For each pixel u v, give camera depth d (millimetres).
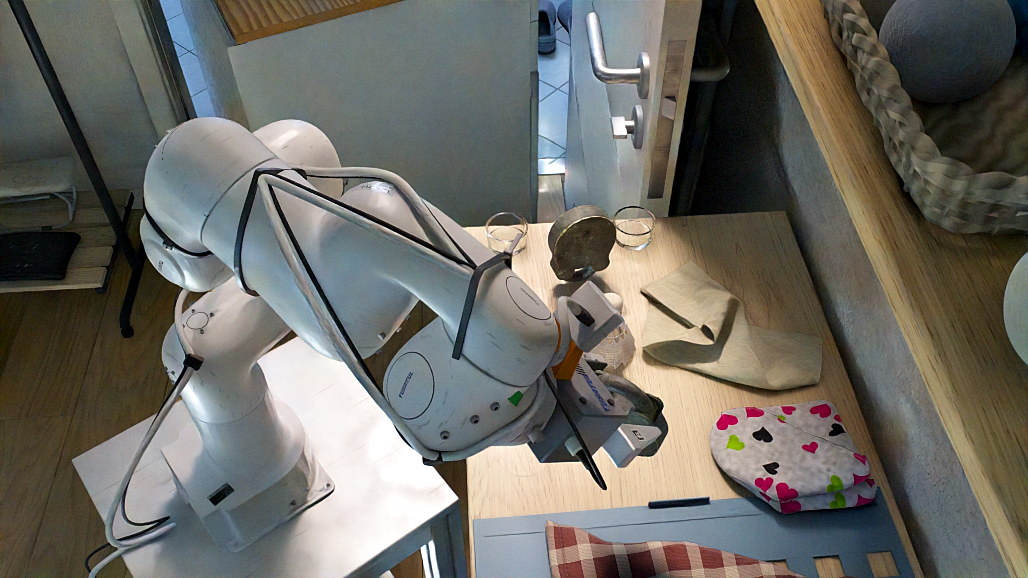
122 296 2283
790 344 1028
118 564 1817
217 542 989
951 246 468
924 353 430
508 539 876
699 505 899
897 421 925
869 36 503
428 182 2113
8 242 2135
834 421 929
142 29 2083
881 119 507
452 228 600
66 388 2099
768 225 1160
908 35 500
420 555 1826
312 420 1114
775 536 877
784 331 1046
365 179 2022
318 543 1008
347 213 572
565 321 597
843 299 1044
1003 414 400
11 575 1803
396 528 1019
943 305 442
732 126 1446
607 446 710
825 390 992
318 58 1765
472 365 574
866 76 521
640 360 1020
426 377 582
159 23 2131
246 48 1683
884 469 961
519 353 572
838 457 886
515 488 916
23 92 2201
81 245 2175
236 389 879
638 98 1183
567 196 2410
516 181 2243
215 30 1743
